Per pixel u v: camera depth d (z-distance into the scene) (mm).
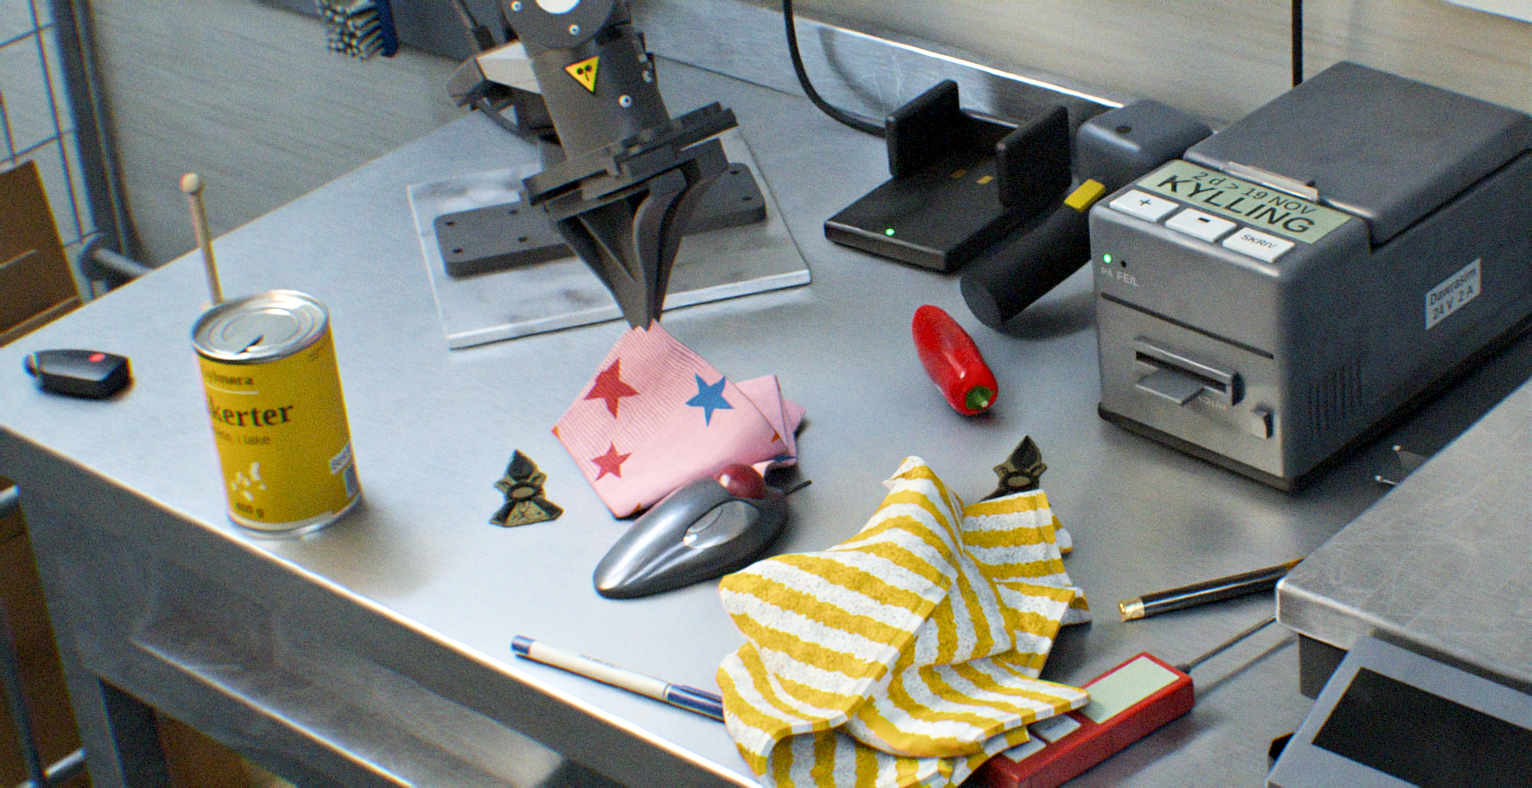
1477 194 1712
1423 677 1407
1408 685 1406
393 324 1895
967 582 1546
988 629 1520
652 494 1685
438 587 1637
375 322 1898
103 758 2001
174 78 2670
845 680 1489
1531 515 1497
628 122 1631
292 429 1662
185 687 1789
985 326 1849
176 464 1763
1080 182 1893
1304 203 1659
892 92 2085
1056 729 1465
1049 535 1619
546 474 1731
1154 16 1940
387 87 2477
